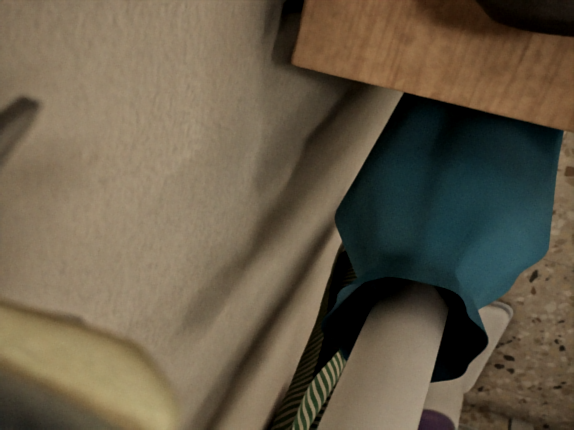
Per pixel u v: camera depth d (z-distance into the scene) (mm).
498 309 1450
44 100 151
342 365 474
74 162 174
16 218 159
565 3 187
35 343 57
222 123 269
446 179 303
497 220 296
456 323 288
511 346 1526
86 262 203
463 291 271
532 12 191
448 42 248
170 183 242
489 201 299
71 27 150
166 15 190
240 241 372
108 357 60
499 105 255
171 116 220
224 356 454
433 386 1347
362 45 257
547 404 1585
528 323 1481
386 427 202
